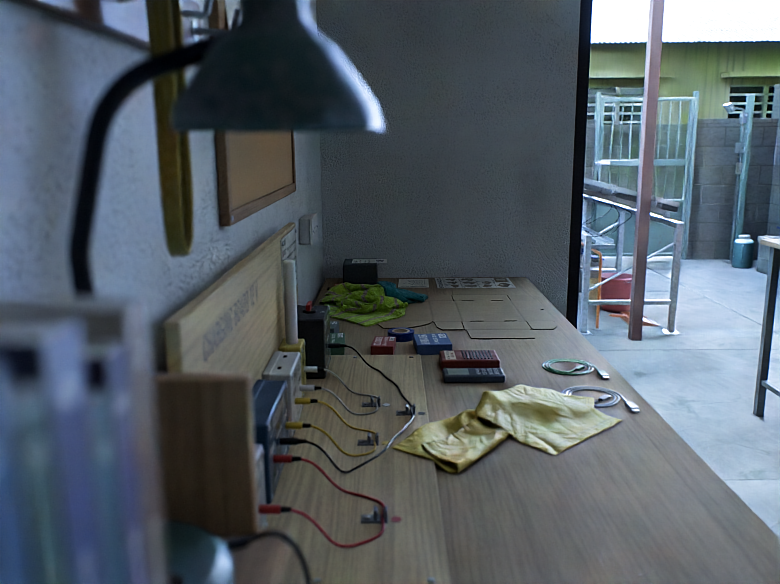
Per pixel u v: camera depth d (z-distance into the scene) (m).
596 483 0.985
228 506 0.471
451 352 1.514
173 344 0.679
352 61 2.336
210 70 0.322
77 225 0.364
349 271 2.300
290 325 1.262
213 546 0.426
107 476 0.212
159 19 0.572
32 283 0.479
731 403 3.598
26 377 0.175
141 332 0.241
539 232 2.448
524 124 2.373
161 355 0.745
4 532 0.156
